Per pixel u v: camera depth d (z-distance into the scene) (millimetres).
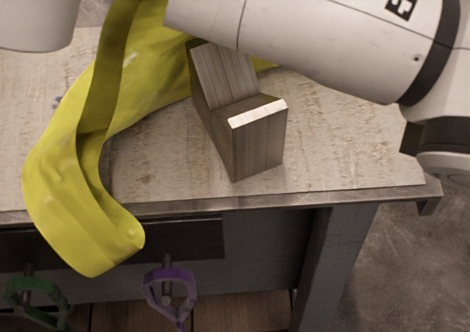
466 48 289
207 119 560
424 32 294
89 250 496
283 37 299
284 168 564
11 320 1202
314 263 761
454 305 1410
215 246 618
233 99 541
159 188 554
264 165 552
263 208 548
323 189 552
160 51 479
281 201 548
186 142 580
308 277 826
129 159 571
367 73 304
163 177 560
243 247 828
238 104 527
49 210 481
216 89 535
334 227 656
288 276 938
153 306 666
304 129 586
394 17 292
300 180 557
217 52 529
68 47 643
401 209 1538
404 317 1396
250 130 492
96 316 1205
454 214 1530
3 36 299
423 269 1456
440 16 300
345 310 1406
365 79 307
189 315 1204
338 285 821
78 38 649
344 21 291
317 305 892
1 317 1188
